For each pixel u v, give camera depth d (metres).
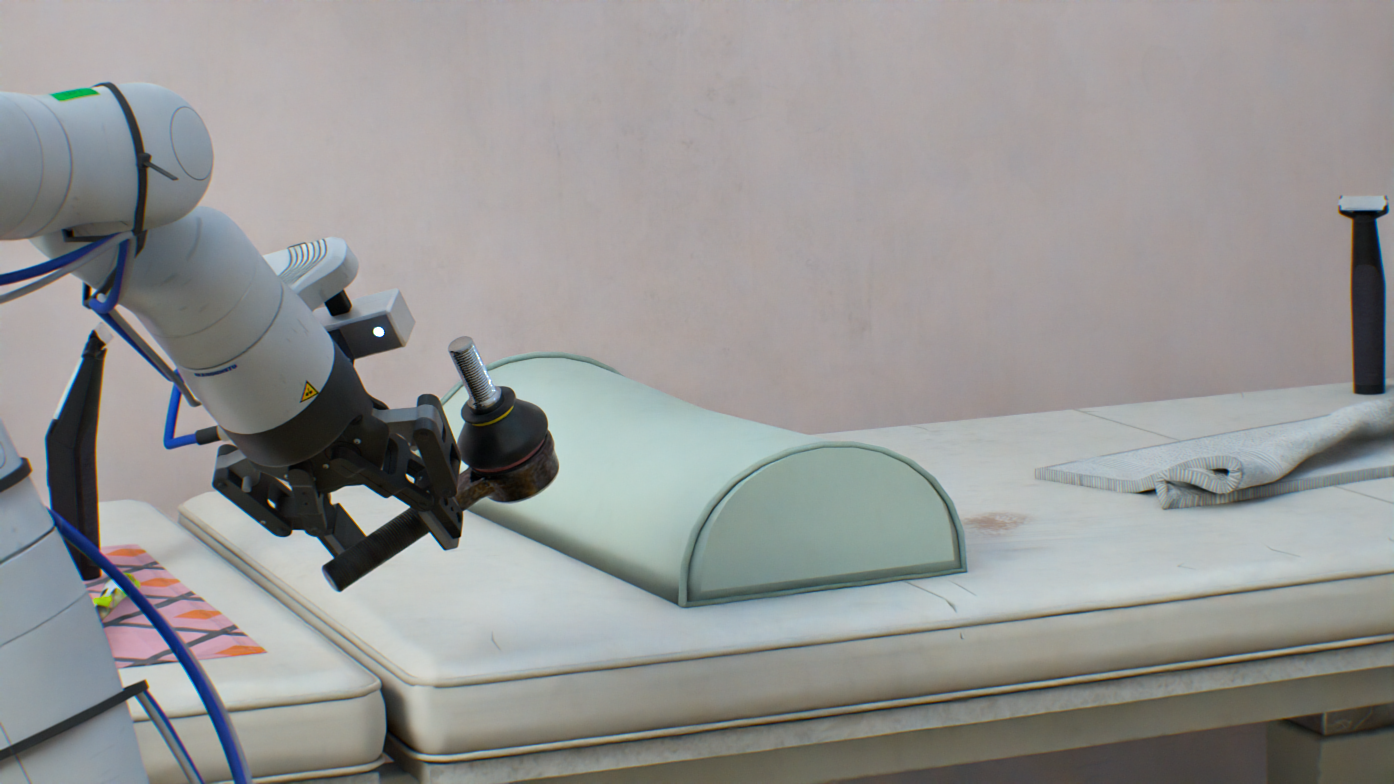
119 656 2.023
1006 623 2.103
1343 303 3.080
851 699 2.073
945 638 2.088
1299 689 2.249
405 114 2.758
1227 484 2.359
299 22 2.719
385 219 2.763
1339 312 3.080
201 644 2.049
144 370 2.708
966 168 2.935
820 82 2.879
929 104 2.916
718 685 2.038
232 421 1.812
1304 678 2.249
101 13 2.663
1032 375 2.980
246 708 1.941
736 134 2.859
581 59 2.804
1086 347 2.995
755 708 2.052
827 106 2.884
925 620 2.088
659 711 2.028
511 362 2.573
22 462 1.449
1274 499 2.391
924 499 2.164
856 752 2.142
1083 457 2.587
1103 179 2.982
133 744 1.442
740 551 2.117
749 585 2.122
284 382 1.796
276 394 1.798
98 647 1.444
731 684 2.041
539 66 2.793
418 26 2.754
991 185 2.945
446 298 2.788
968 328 2.953
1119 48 2.972
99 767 1.427
